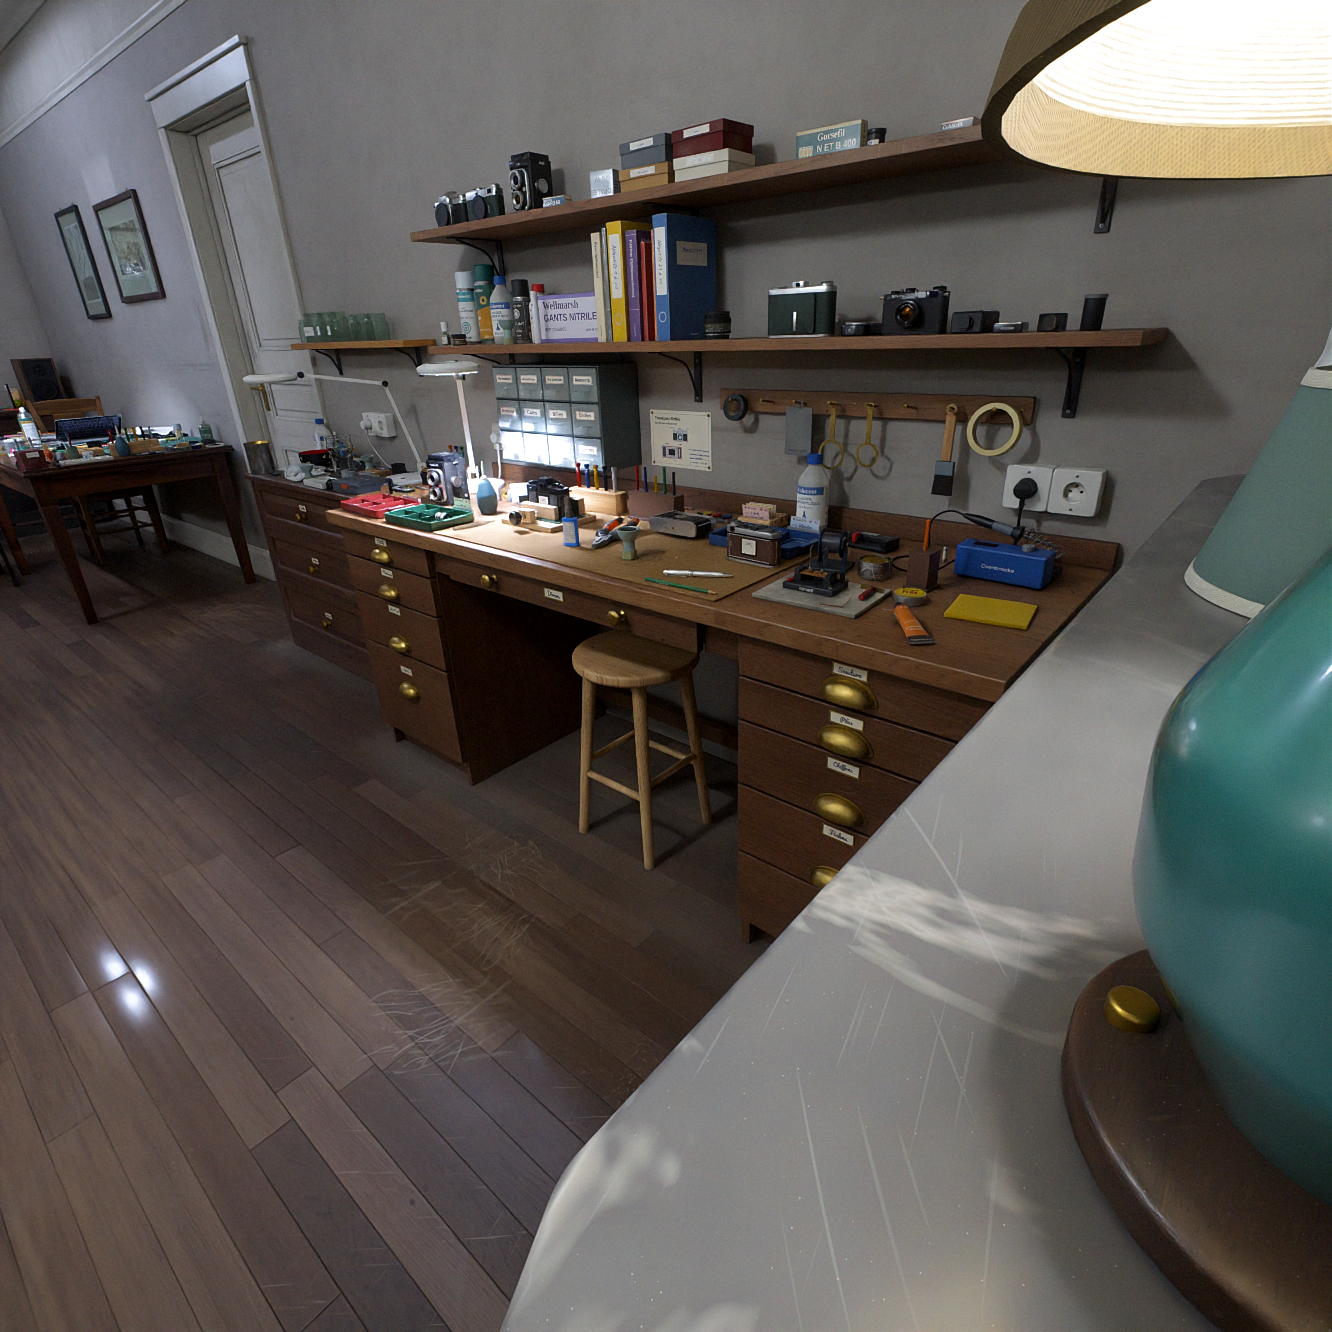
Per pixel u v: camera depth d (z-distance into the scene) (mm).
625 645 1822
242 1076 1359
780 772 1348
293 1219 1135
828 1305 146
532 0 1828
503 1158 1208
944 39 1309
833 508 1737
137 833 2049
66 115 3903
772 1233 158
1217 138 163
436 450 2742
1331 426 429
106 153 3739
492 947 1624
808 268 1606
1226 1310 136
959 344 1276
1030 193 1303
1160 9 144
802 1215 161
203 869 1899
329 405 3140
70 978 1584
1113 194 1226
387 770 2304
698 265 1683
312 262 2856
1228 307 1185
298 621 3165
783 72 1503
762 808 1410
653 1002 1478
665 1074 193
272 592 3983
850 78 1427
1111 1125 162
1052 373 1374
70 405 4603
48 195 4479
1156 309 1244
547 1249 157
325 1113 1289
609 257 1709
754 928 1608
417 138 2253
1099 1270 150
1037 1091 185
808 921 240
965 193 1368
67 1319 1027
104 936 1694
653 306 1730
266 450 2929
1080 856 264
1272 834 115
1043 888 250
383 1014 1473
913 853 269
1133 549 1385
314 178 2664
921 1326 143
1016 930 234
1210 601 487
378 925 1697
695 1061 196
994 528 1400
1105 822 281
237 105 2954
